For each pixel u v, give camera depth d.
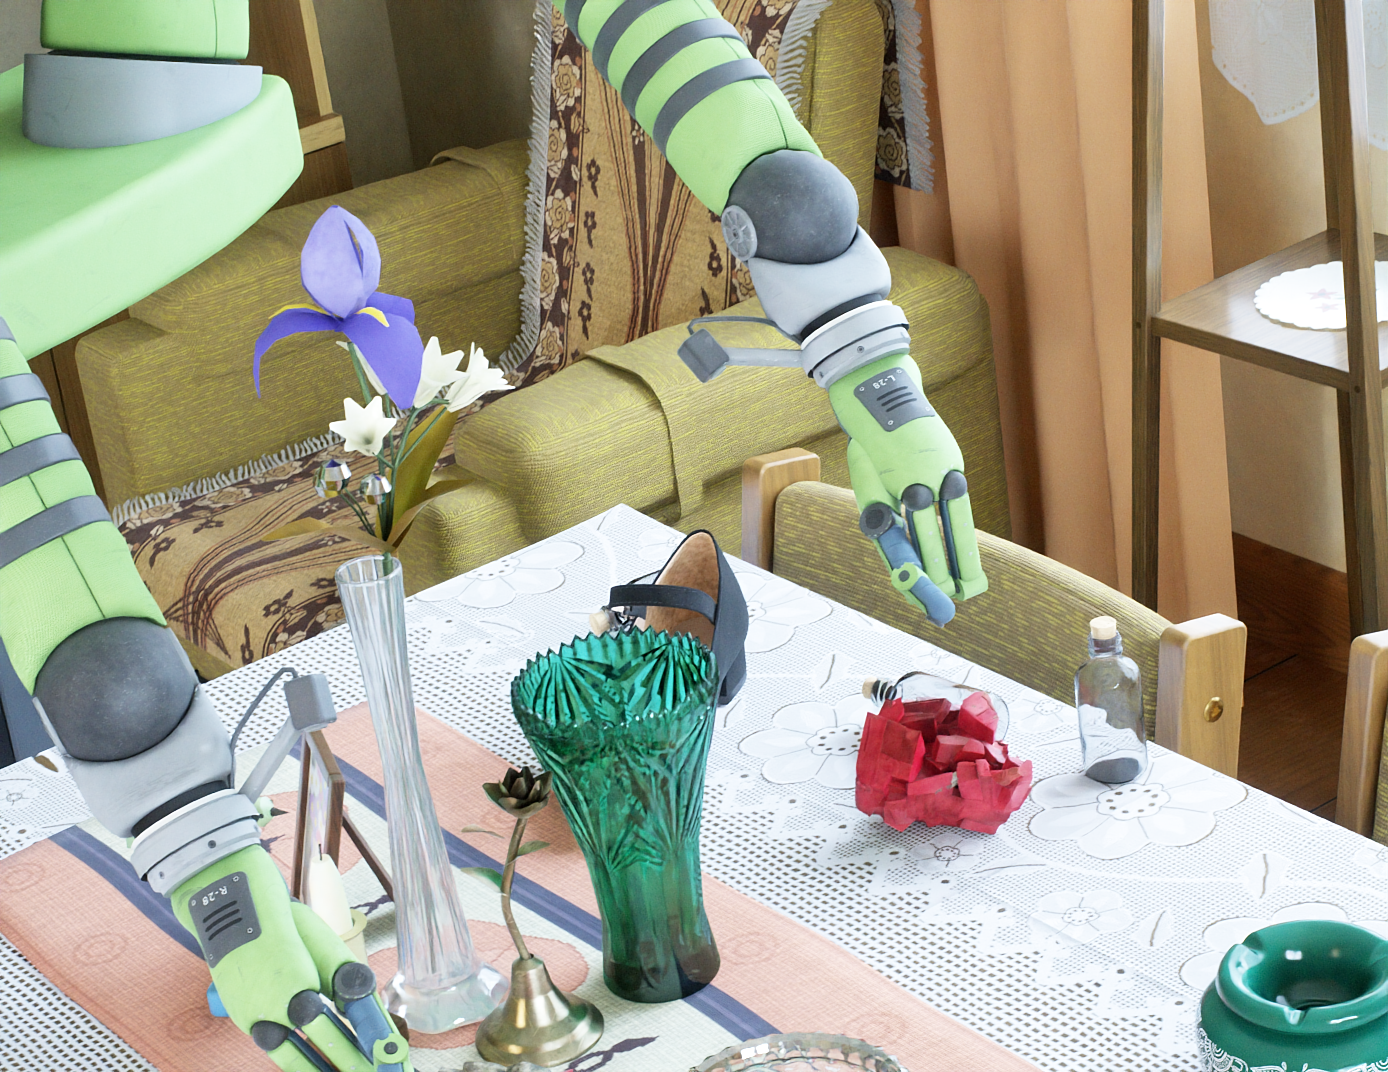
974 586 1.942
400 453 1.800
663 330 3.446
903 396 1.943
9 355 1.703
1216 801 2.012
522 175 3.994
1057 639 2.271
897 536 1.919
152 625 1.699
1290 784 3.508
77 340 4.113
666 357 3.382
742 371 3.372
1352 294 2.900
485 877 1.840
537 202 3.952
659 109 2.011
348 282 1.740
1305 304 3.090
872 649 2.253
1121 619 2.219
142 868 1.669
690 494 3.351
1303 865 1.935
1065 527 3.754
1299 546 3.731
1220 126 3.597
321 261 1.737
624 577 2.404
